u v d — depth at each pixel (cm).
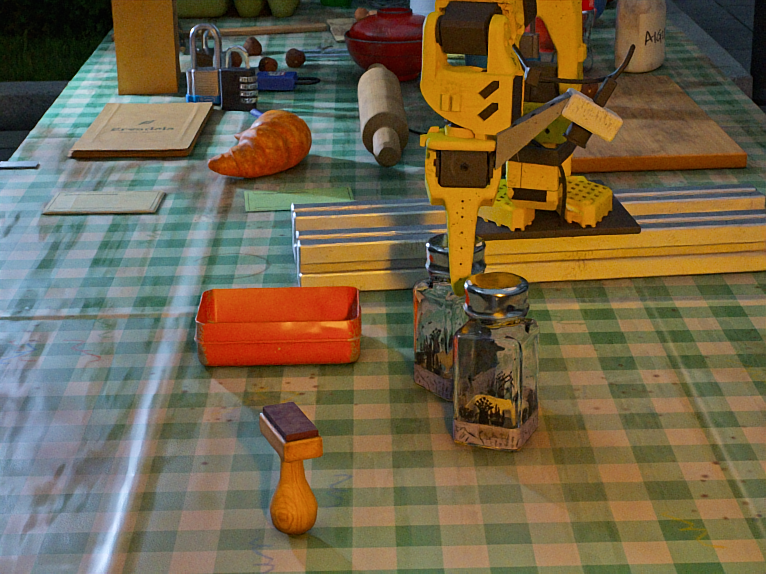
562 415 103.9
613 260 127.9
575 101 100.8
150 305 124.7
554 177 121.8
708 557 86.3
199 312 114.0
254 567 86.1
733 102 185.1
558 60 119.2
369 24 196.0
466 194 103.0
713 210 135.3
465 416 99.1
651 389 107.7
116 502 93.5
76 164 164.4
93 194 153.1
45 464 98.4
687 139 163.1
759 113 179.9
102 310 123.8
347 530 89.8
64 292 127.8
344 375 110.8
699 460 97.4
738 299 123.7
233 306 118.4
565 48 118.4
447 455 98.6
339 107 186.1
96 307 124.5
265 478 96.1
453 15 103.7
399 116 163.2
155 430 102.8
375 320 120.8
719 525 89.6
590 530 89.3
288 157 159.1
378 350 115.1
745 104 184.1
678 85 193.9
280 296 118.2
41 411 106.0
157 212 148.0
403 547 87.9
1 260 135.7
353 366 112.3
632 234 127.3
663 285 127.0
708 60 207.3
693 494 93.2
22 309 124.3
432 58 104.2
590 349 114.6
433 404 105.9
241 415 104.8
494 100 103.0
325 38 225.8
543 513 91.3
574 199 127.0
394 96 170.9
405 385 109.0
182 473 96.9
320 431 102.3
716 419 102.9
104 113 181.7
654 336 116.7
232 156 157.1
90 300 126.0
